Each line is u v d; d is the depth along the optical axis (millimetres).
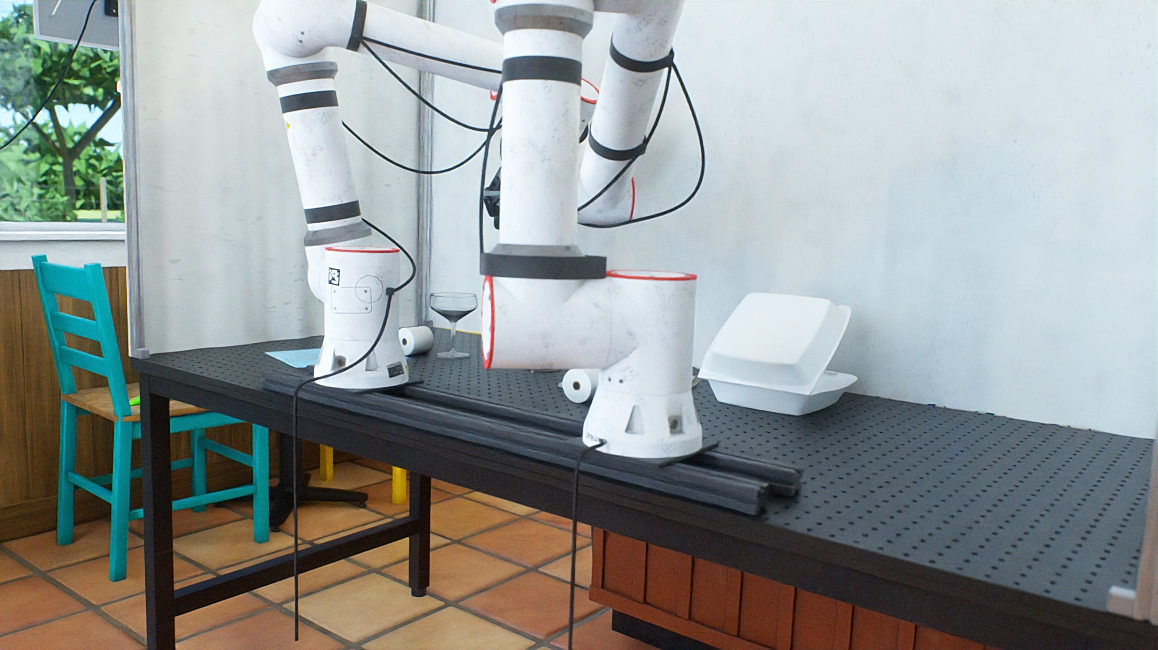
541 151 1039
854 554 918
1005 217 1535
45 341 2770
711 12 1834
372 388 1418
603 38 1997
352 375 1413
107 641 2154
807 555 950
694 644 2149
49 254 2743
